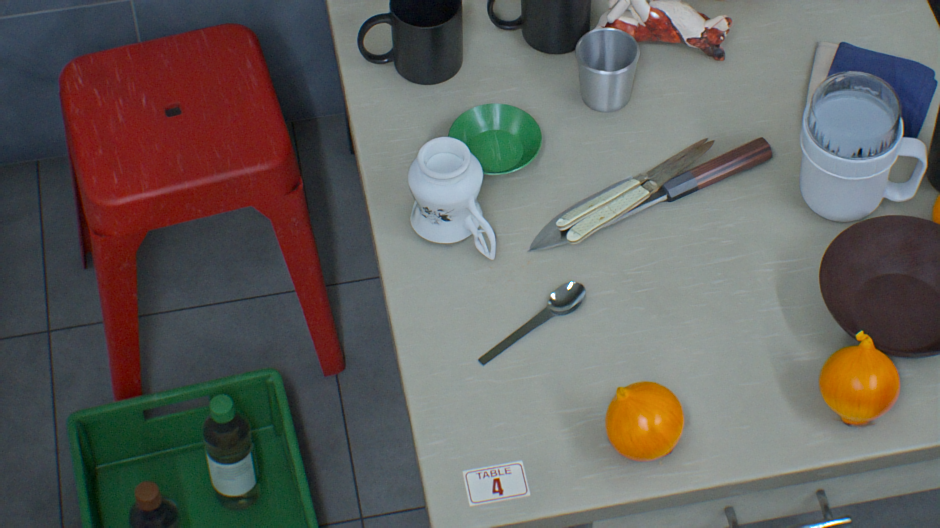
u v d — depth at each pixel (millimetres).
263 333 3089
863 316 2206
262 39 3211
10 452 2951
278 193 2753
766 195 2316
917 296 2224
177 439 2920
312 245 2848
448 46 2381
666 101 2406
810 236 2279
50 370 3043
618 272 2244
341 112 3370
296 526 2868
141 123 2763
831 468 2095
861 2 2513
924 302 2219
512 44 2463
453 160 2222
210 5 3135
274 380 2855
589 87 2366
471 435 2108
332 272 3163
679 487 2071
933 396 2144
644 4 2417
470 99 2406
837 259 2217
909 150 2236
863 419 2091
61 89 2808
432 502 2057
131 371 2902
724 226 2287
